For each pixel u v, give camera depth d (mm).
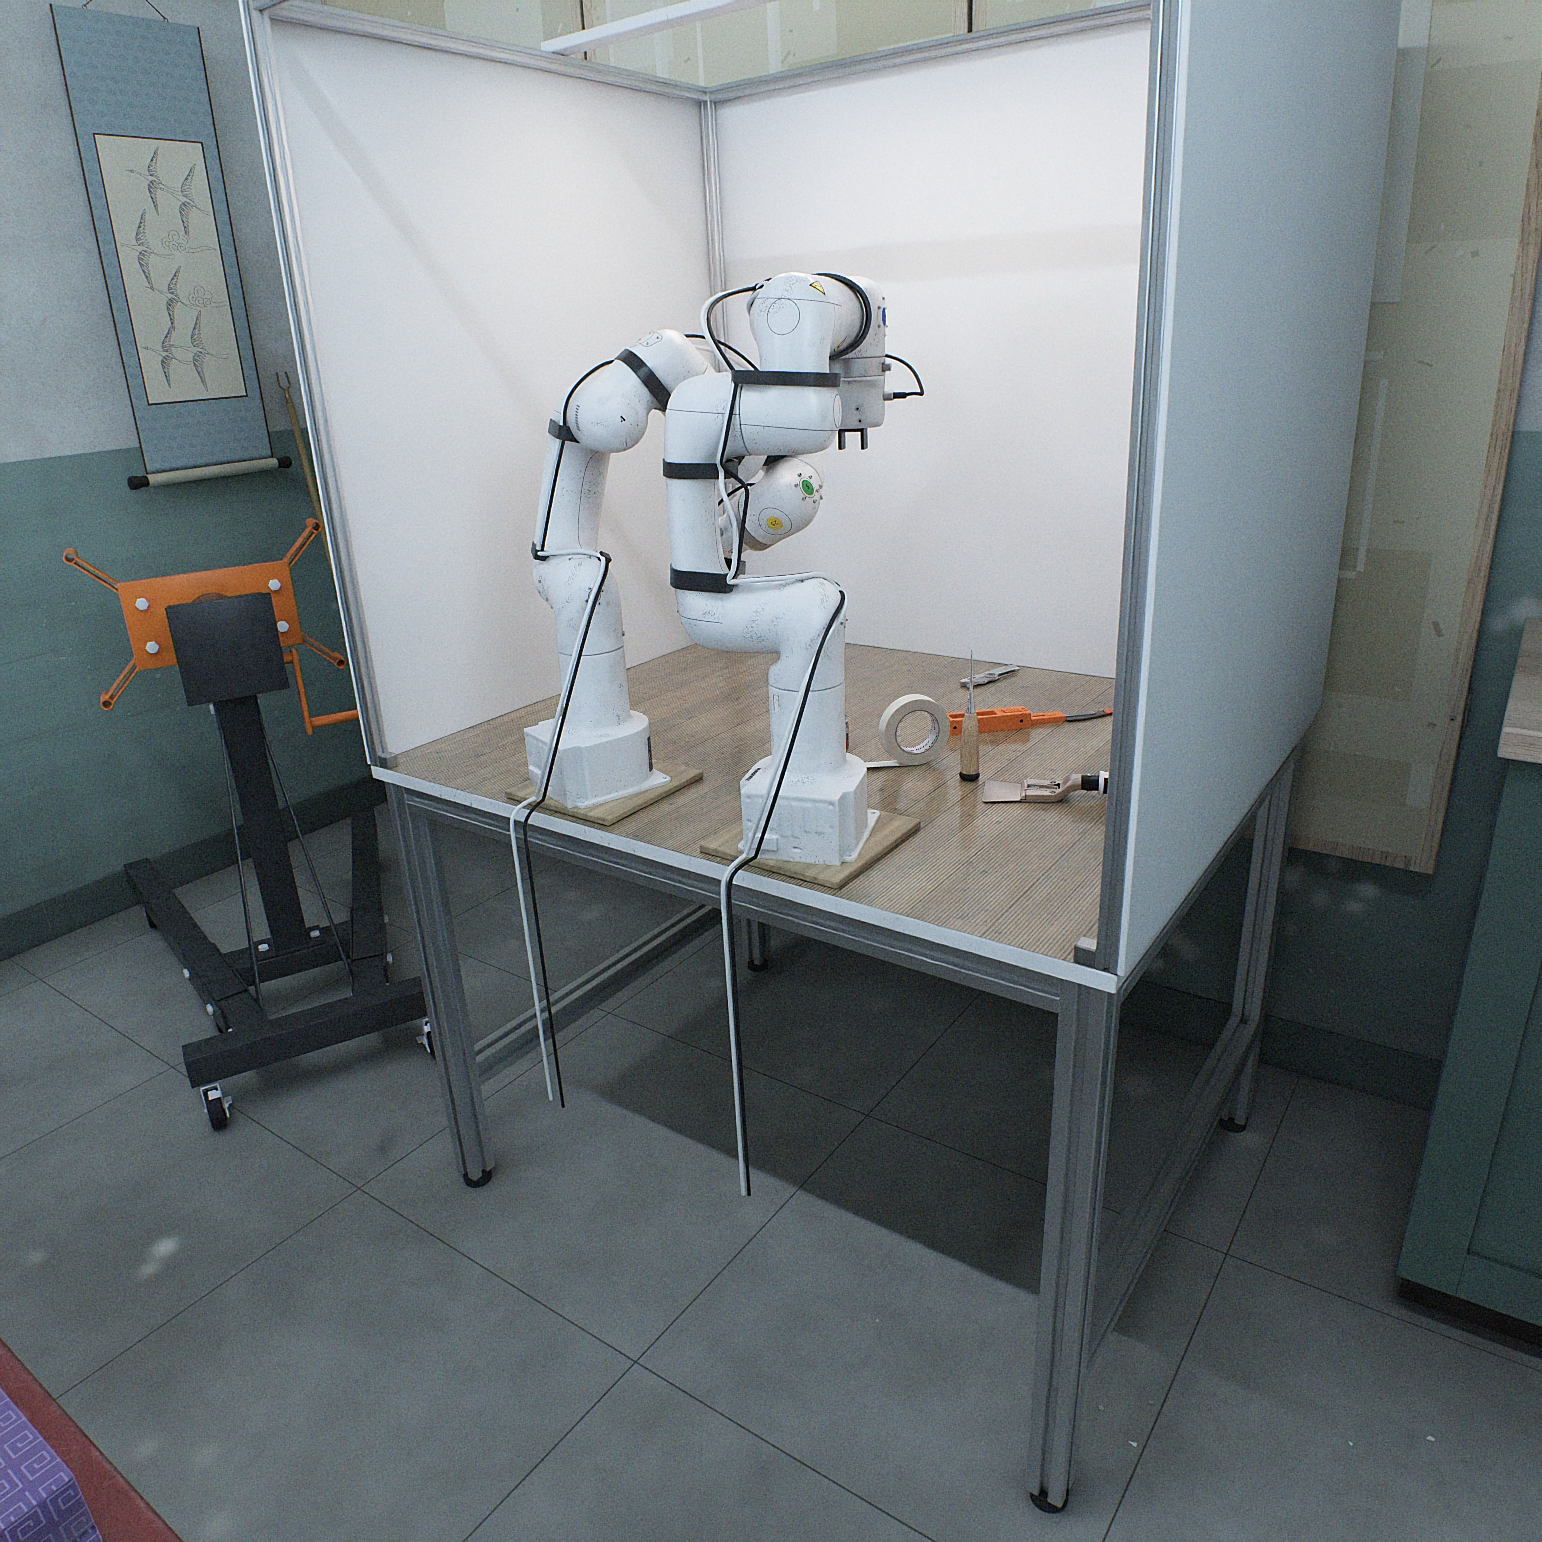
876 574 1934
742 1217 1690
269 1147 1885
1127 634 847
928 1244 1620
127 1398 1416
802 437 1045
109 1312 1552
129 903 2760
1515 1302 1314
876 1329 1482
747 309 1171
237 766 2079
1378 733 1644
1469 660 1543
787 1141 1849
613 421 1228
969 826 1246
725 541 1426
